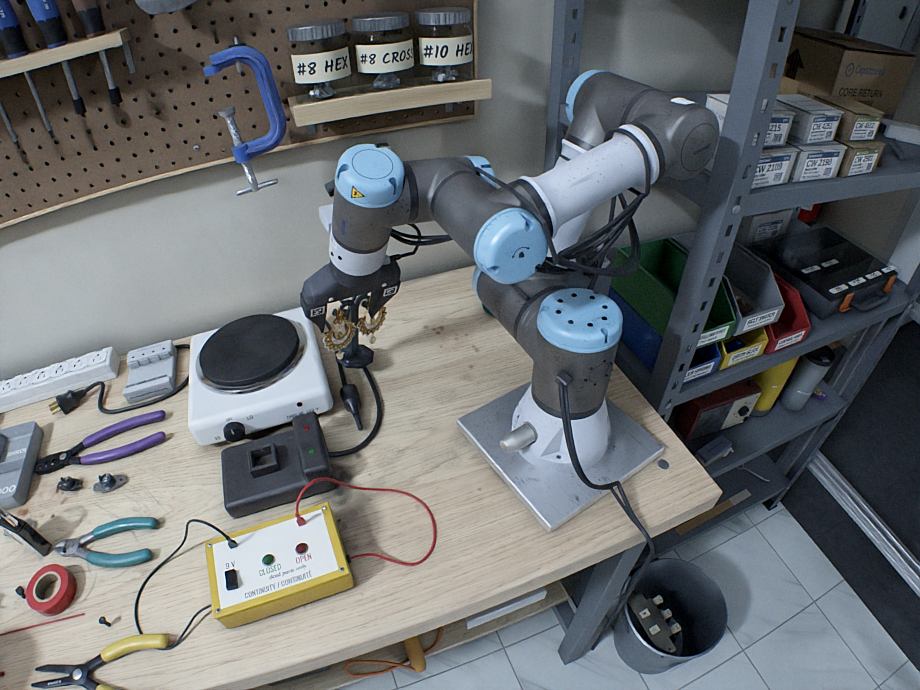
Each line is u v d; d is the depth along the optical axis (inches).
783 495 59.92
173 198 28.00
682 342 26.74
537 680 48.19
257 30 23.16
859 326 36.13
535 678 48.35
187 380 30.16
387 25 22.65
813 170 22.53
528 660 49.76
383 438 27.00
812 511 60.80
